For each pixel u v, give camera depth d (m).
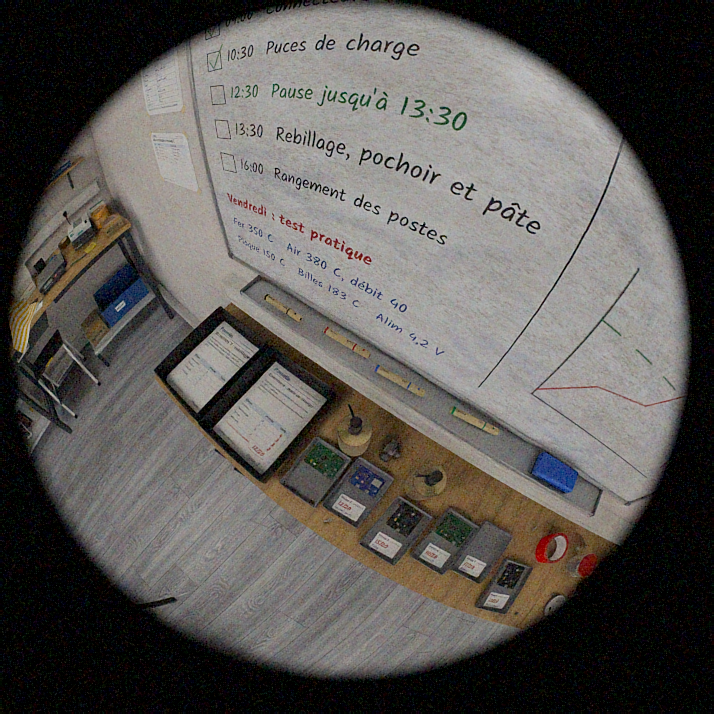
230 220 0.751
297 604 1.117
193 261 1.211
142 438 1.573
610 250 0.251
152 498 1.370
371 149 0.377
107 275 1.916
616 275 0.262
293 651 0.918
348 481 0.796
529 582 0.578
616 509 0.522
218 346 1.021
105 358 1.871
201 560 1.205
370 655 0.917
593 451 0.468
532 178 0.269
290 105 0.383
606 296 0.291
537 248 0.328
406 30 0.202
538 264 0.342
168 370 0.964
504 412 0.595
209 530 1.318
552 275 0.337
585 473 0.525
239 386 0.917
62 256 1.187
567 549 0.619
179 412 1.694
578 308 0.336
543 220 0.296
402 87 0.276
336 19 0.220
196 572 1.155
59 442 1.431
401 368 0.711
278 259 0.740
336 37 0.248
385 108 0.313
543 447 0.575
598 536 0.615
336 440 0.867
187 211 0.912
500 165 0.285
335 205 0.501
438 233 0.418
